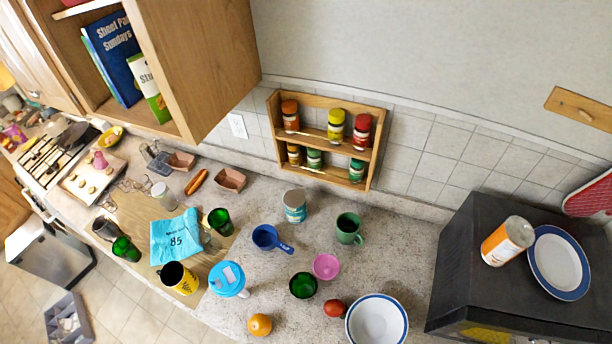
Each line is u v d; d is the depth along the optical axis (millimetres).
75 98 600
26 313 1288
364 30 503
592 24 293
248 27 560
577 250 476
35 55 483
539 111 464
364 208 946
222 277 594
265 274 788
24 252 1095
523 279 466
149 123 565
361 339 635
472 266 501
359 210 941
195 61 443
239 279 594
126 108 619
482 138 575
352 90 621
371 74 579
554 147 494
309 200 975
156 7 318
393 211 924
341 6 478
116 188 1028
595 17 283
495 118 529
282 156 850
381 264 801
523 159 563
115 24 496
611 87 344
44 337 1202
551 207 628
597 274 440
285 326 680
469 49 444
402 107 607
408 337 644
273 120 717
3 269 1500
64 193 1010
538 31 354
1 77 966
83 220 907
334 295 741
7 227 1637
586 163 479
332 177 839
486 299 449
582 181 517
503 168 611
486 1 362
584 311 391
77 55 537
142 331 1357
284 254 834
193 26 405
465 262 538
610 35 287
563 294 413
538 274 453
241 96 629
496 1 354
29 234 1142
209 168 1095
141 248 834
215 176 1064
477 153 614
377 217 919
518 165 582
